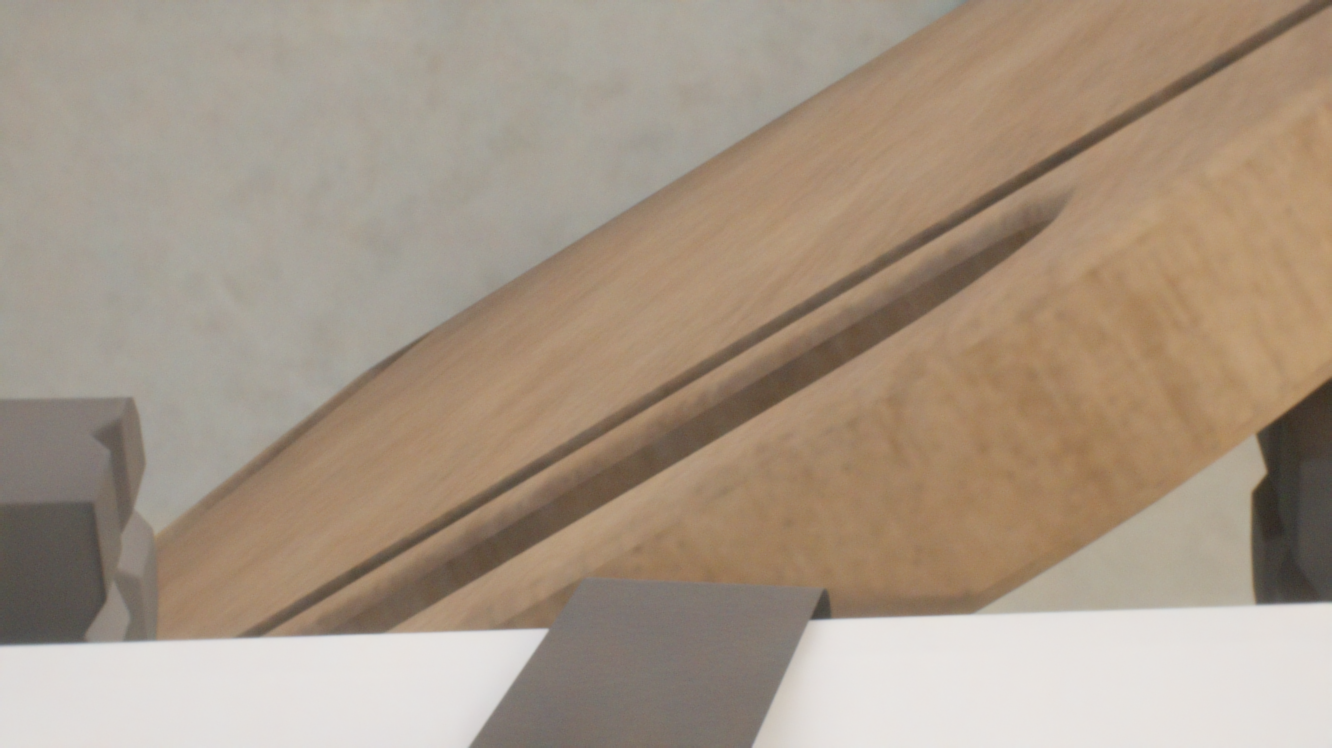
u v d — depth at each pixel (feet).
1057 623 0.579
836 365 0.785
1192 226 0.649
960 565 0.647
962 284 0.772
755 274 0.991
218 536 1.298
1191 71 0.815
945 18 1.673
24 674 0.575
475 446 1.008
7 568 0.699
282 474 1.418
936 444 0.643
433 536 0.844
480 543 0.816
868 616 0.651
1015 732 0.546
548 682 0.540
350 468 1.223
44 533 0.696
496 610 0.671
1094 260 0.645
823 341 0.785
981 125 1.008
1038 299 0.643
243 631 0.906
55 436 0.718
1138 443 0.644
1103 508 0.645
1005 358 0.641
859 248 0.885
